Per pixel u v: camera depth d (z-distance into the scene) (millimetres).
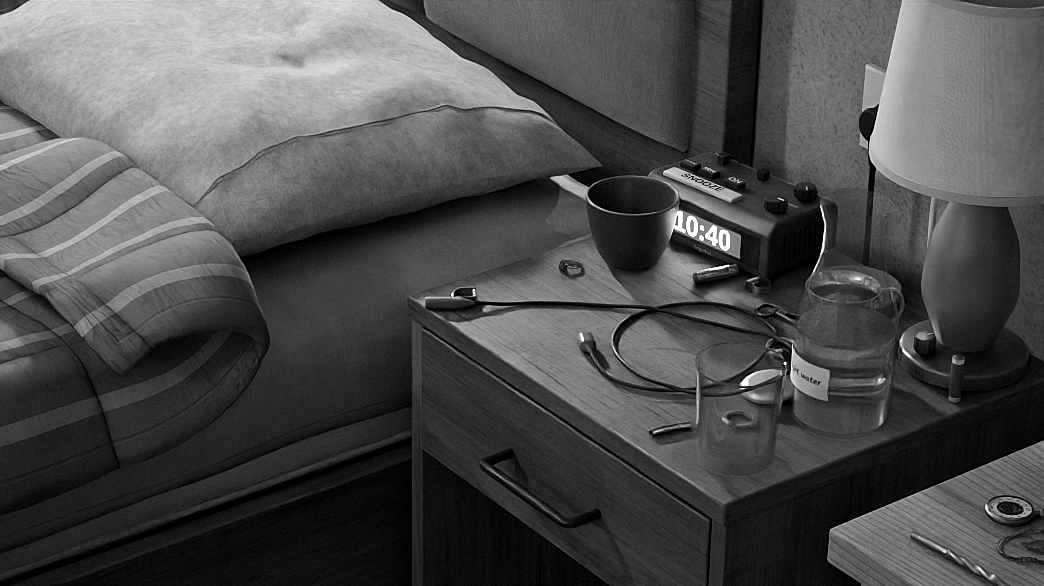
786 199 2566
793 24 2664
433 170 2663
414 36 2871
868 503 2327
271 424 2568
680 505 2263
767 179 2638
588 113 2908
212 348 2470
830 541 2107
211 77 2729
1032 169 2250
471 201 2751
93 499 2475
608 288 2554
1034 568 2058
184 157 2618
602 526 2369
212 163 2599
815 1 2628
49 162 2663
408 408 2687
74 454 2394
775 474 2254
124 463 2424
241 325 2421
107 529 2513
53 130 2780
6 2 3086
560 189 2812
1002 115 2231
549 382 2388
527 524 2470
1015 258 2363
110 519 2511
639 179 2616
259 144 2605
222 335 2473
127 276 2423
